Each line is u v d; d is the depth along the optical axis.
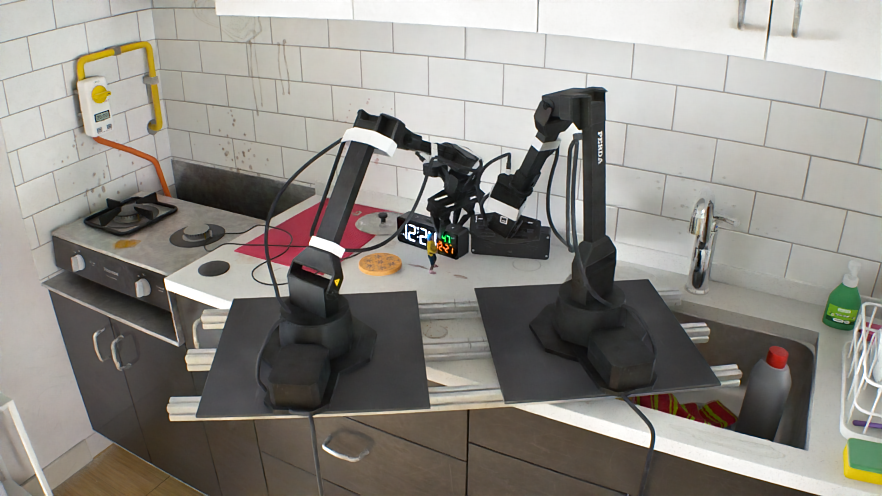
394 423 1.405
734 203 1.449
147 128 2.162
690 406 1.439
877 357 1.124
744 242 1.472
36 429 1.999
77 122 1.921
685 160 1.466
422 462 1.414
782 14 0.976
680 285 1.524
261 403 1.110
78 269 1.852
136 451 2.091
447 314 1.405
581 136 1.124
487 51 1.588
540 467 1.261
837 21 0.938
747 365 1.447
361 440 1.482
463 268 1.606
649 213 1.557
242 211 2.211
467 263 1.628
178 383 1.769
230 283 1.548
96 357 1.961
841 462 0.996
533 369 1.192
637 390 1.122
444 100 1.697
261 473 1.749
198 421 1.799
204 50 2.016
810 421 1.106
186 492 2.111
